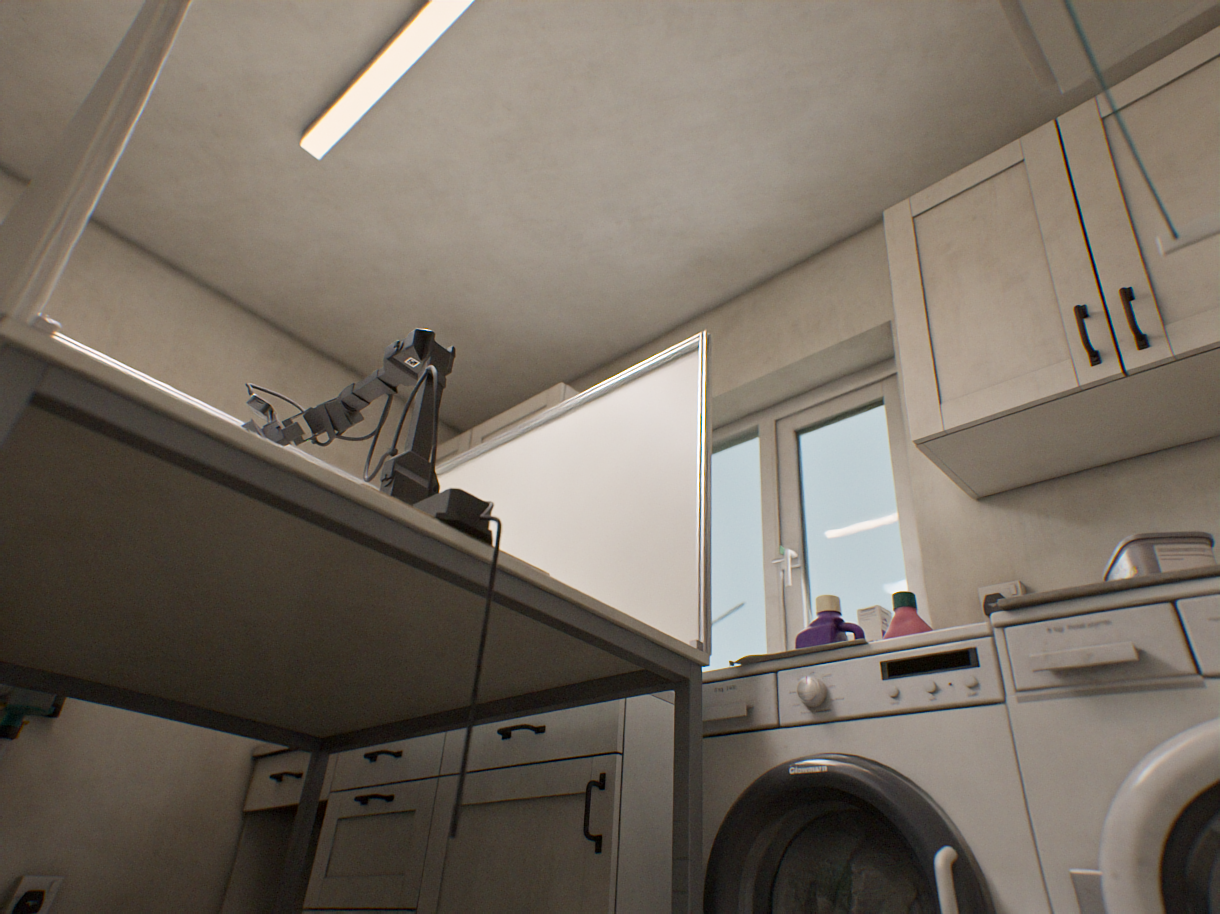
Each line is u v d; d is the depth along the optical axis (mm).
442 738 2192
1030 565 1934
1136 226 1767
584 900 1671
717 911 1392
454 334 3344
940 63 2261
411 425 1452
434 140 2576
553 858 1777
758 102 2384
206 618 1542
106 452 1044
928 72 2283
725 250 2854
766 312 2888
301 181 2758
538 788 1880
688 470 1810
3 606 1555
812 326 2710
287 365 3381
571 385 3541
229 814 2729
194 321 3150
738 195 2657
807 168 2556
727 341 2965
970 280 1980
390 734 2091
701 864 1387
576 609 1349
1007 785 1220
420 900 1996
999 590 1922
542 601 1298
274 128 2595
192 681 1912
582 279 3022
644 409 2004
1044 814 1151
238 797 2763
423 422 1457
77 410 897
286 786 2628
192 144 2677
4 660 1851
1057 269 1833
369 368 3587
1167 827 1036
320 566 1298
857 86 2326
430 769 2173
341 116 2470
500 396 3680
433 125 2532
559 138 2531
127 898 2482
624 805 1733
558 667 1637
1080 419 1779
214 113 2572
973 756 1265
